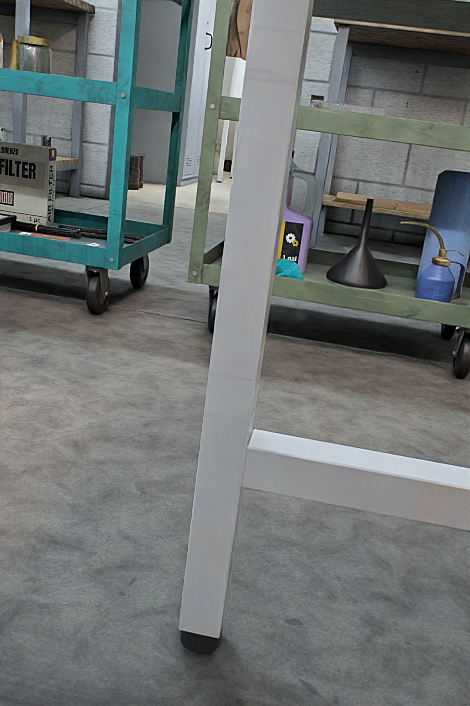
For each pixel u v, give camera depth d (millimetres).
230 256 557
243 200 543
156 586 760
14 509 865
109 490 934
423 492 588
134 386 1286
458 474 602
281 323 1808
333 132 1419
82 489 928
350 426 1234
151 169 4634
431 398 1418
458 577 844
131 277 1932
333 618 745
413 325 1954
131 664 650
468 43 2703
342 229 3424
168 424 1150
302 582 797
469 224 1661
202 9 4373
